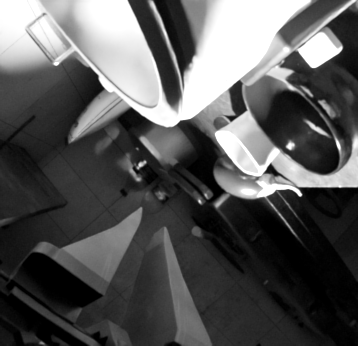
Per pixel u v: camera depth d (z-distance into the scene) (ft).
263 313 4.632
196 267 4.530
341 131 0.770
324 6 0.526
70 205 4.345
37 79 2.336
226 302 4.567
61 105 3.208
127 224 0.529
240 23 0.424
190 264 4.521
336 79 0.765
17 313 0.373
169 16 0.366
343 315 2.771
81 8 0.927
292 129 1.127
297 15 0.517
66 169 4.353
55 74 2.505
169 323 0.428
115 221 4.414
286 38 0.513
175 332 0.405
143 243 4.450
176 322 0.418
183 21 0.367
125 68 0.896
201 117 2.474
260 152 1.174
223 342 4.542
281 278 3.010
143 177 4.121
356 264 3.924
